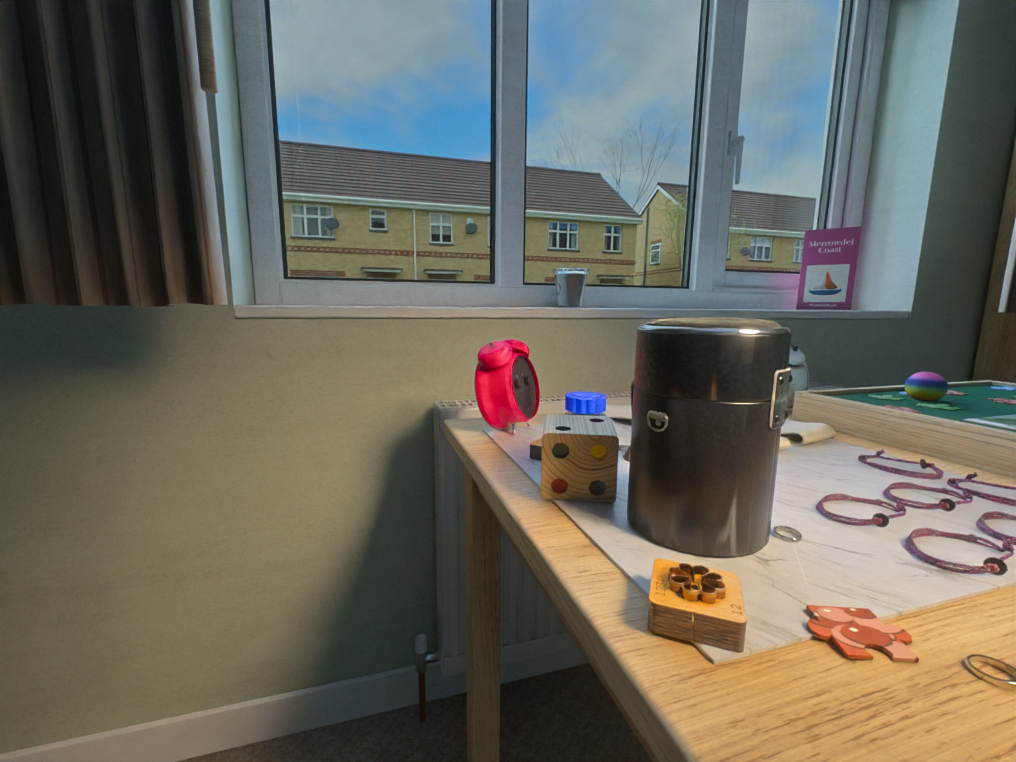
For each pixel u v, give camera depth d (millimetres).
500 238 1162
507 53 1094
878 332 1350
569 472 433
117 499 850
